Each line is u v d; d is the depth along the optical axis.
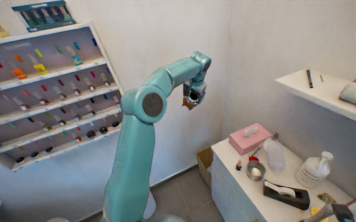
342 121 0.519
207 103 1.158
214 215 1.266
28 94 0.646
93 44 0.644
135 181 0.305
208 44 0.880
